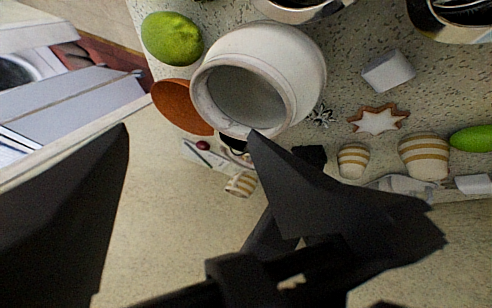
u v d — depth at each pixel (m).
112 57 1.174
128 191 0.516
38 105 0.850
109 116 0.657
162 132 0.675
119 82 1.090
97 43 1.107
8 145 1.534
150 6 0.178
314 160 0.260
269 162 0.085
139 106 0.712
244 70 0.191
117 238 0.442
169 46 0.161
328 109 0.203
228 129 0.169
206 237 0.486
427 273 0.285
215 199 0.557
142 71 1.168
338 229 0.058
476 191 0.217
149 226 0.473
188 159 0.575
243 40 0.108
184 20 0.155
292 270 0.050
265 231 0.197
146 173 0.562
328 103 0.206
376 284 0.345
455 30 0.082
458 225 0.287
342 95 0.191
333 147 0.272
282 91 0.102
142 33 0.161
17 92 0.931
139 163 0.577
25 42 0.924
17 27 0.876
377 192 0.059
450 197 0.280
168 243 0.458
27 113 0.797
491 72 0.133
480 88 0.144
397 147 0.207
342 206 0.056
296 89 0.116
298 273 0.050
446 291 0.253
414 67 0.147
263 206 0.577
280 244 0.194
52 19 0.979
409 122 0.192
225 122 0.170
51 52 1.335
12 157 1.536
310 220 0.070
